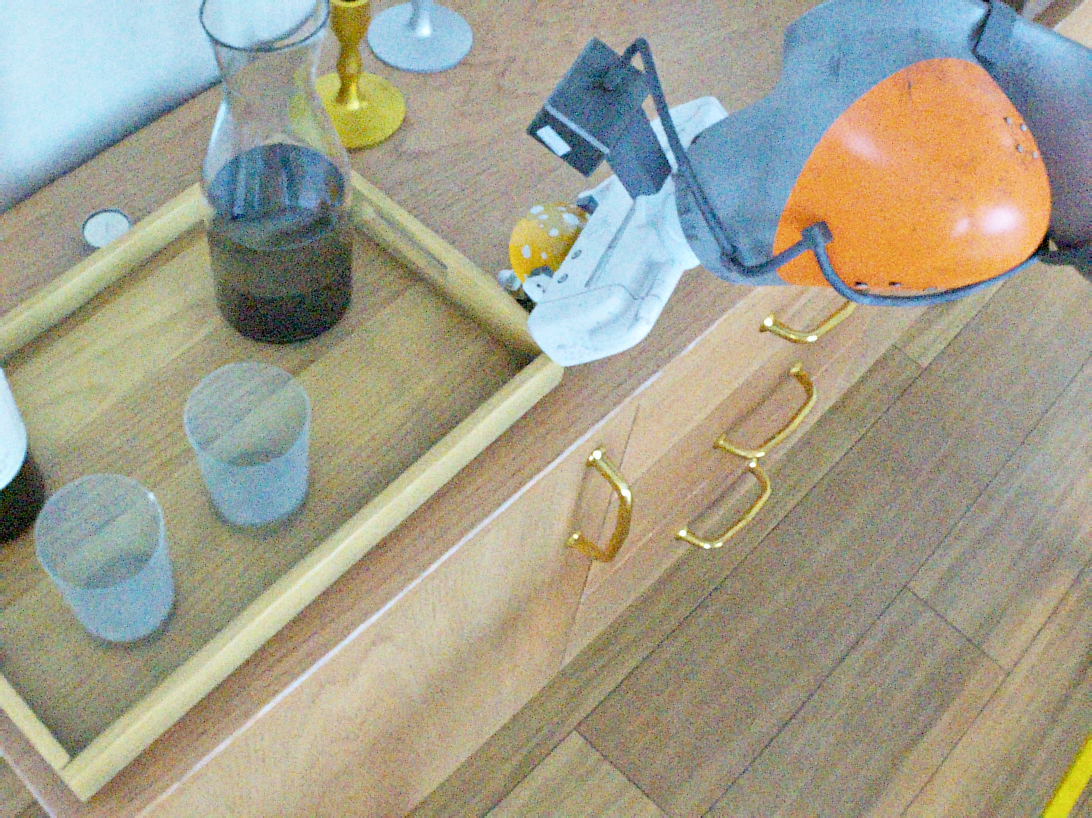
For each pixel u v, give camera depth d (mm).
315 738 869
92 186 932
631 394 879
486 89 1036
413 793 1222
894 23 610
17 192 924
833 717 1594
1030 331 2006
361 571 781
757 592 1685
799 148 622
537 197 973
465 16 1087
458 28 1066
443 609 902
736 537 1729
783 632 1656
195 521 776
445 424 837
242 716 719
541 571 1040
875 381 1909
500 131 1009
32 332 832
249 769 805
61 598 735
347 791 1028
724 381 1100
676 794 1515
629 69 728
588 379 882
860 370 1621
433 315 887
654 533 1283
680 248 770
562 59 1068
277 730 798
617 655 1612
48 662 711
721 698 1594
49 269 883
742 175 663
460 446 802
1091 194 668
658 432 1040
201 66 997
